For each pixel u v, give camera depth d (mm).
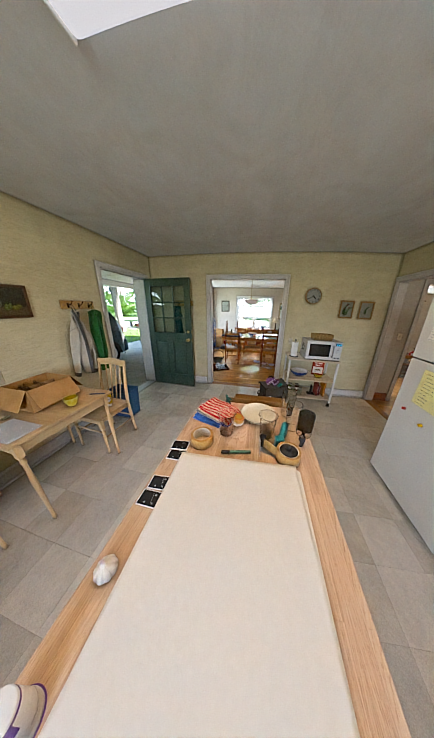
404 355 2696
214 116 725
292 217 1589
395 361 2763
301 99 643
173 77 579
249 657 253
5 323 1289
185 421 2309
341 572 370
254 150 900
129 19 398
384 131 740
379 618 769
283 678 234
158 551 383
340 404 2832
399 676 614
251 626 284
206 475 582
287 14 419
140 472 1549
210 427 869
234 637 272
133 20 431
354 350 2832
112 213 1550
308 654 255
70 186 1164
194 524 440
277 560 374
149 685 225
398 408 1381
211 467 613
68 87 590
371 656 262
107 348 2210
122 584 327
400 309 2444
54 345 1662
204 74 571
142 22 436
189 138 834
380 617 772
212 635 273
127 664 241
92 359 2002
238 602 312
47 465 1553
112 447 1818
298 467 651
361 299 2569
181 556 376
